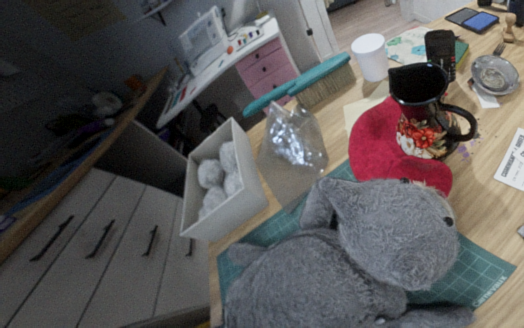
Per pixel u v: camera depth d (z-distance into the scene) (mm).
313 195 187
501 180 274
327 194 129
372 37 427
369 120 314
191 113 455
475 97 413
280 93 296
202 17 464
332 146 296
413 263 97
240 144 194
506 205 244
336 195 132
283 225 145
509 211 237
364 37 426
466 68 484
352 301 57
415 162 253
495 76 451
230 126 204
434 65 258
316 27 1581
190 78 410
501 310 105
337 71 400
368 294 76
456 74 466
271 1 1149
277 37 909
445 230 152
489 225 220
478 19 651
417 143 250
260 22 909
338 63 392
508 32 581
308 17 1485
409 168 257
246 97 1102
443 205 195
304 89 342
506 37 567
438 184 259
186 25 414
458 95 416
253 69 805
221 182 119
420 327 62
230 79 930
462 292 133
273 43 895
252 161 206
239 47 728
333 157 279
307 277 56
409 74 259
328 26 1668
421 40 565
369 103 381
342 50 1977
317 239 113
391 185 178
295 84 324
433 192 207
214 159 135
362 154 281
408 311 85
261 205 146
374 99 390
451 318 81
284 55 979
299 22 1427
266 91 911
